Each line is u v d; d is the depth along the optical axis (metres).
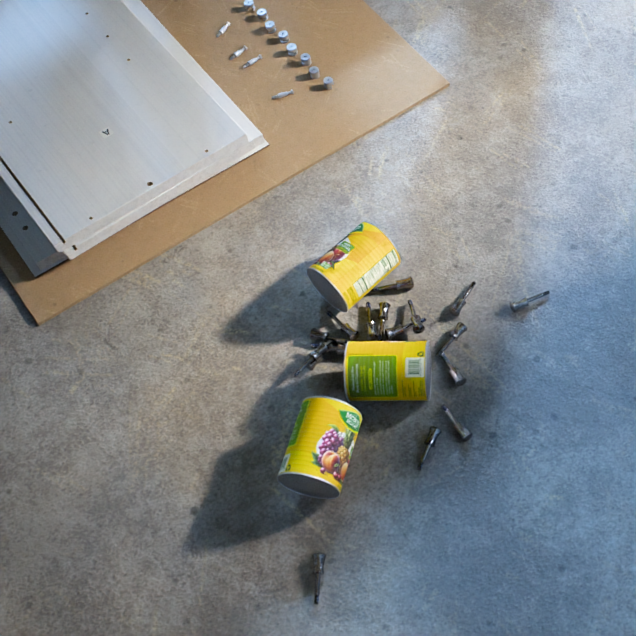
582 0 1.594
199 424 1.212
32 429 1.206
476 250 1.347
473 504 1.165
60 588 1.109
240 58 1.513
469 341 1.275
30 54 1.434
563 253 1.346
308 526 1.149
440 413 1.223
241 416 1.218
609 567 1.129
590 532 1.149
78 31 1.459
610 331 1.285
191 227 1.353
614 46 1.543
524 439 1.207
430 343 1.273
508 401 1.233
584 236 1.360
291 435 1.148
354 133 1.441
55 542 1.136
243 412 1.221
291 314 1.292
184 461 1.187
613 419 1.222
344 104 1.468
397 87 1.487
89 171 1.328
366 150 1.432
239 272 1.324
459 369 1.254
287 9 1.568
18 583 1.112
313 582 1.116
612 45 1.544
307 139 1.434
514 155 1.431
